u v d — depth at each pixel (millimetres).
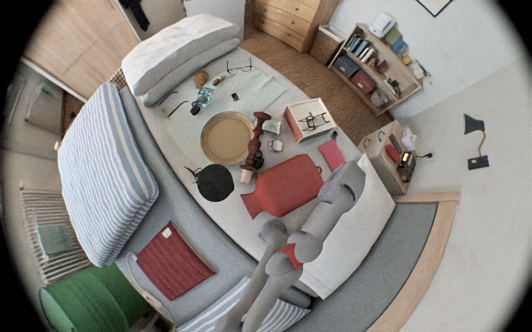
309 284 506
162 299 402
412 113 1247
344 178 320
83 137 297
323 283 494
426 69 716
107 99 359
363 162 653
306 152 665
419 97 1018
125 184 348
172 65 466
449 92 635
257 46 1423
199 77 588
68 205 220
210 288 484
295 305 533
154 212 496
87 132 308
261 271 343
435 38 408
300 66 1460
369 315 295
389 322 211
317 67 1510
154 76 427
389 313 243
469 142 346
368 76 1354
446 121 623
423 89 905
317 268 494
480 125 183
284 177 562
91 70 462
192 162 567
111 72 720
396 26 624
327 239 520
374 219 561
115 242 316
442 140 608
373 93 1425
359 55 1157
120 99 466
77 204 250
